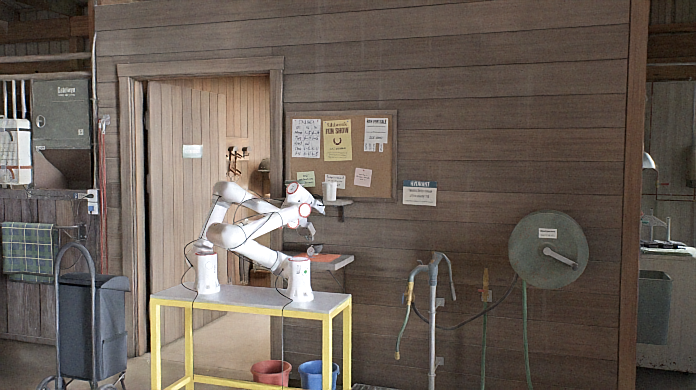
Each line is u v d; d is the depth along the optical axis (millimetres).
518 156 3463
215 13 4074
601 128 3307
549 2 3359
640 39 3217
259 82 6647
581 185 3358
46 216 4687
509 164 3482
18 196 4762
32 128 4685
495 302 3471
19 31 9231
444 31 3563
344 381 3239
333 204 3641
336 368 3725
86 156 4632
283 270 3128
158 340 3227
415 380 3752
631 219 3283
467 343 3627
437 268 3400
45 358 4445
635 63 3232
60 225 4648
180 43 4182
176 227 4814
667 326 3733
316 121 3860
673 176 6340
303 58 3877
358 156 3778
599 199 3331
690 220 6312
